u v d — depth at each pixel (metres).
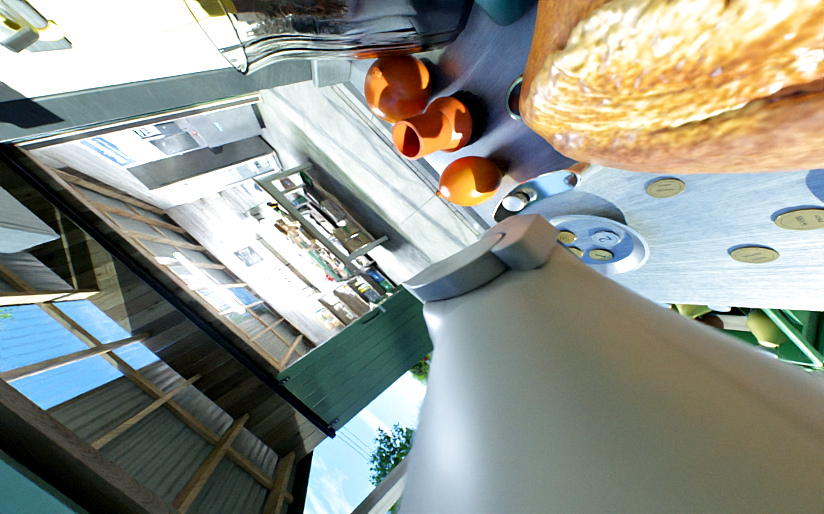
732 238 0.188
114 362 1.585
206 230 4.621
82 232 1.866
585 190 0.237
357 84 0.347
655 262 0.243
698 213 0.191
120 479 0.972
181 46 0.218
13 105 0.195
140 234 3.078
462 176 0.258
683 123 0.092
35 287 1.633
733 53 0.069
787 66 0.066
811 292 0.180
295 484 1.886
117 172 3.250
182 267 3.489
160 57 0.217
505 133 0.250
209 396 1.901
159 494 1.237
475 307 0.056
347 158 2.282
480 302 0.057
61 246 1.810
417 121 0.220
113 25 0.150
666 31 0.072
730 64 0.071
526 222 0.079
